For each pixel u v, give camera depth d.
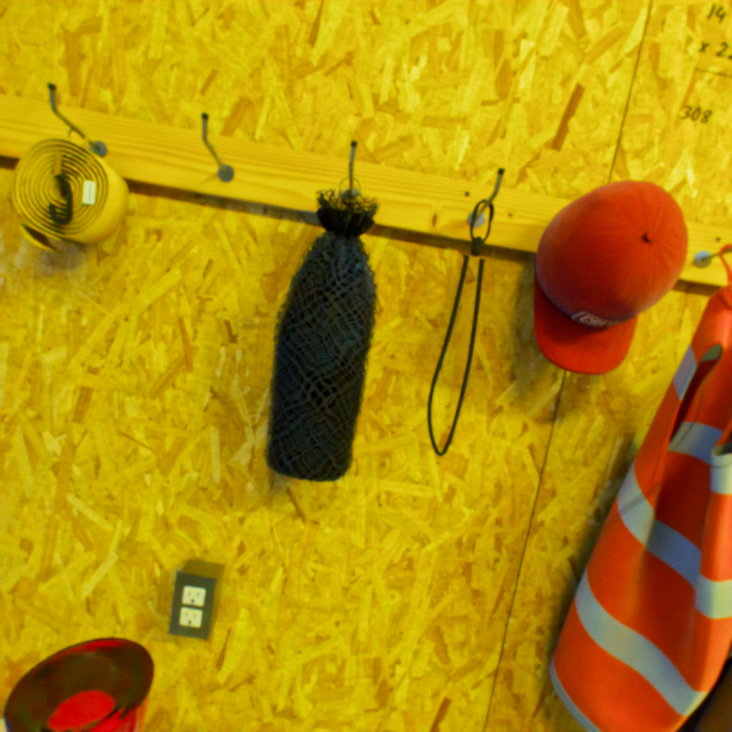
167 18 0.627
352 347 0.577
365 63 0.635
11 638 0.735
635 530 0.597
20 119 0.625
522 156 0.650
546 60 0.635
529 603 0.731
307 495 0.708
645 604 0.631
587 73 0.637
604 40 0.632
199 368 0.684
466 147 0.648
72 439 0.697
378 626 0.735
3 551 0.718
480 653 0.741
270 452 0.598
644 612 0.631
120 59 0.633
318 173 0.634
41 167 0.568
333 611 0.732
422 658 0.742
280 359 0.591
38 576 0.723
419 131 0.645
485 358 0.684
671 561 0.618
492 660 0.742
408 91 0.639
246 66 0.635
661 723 0.597
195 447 0.699
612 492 0.709
